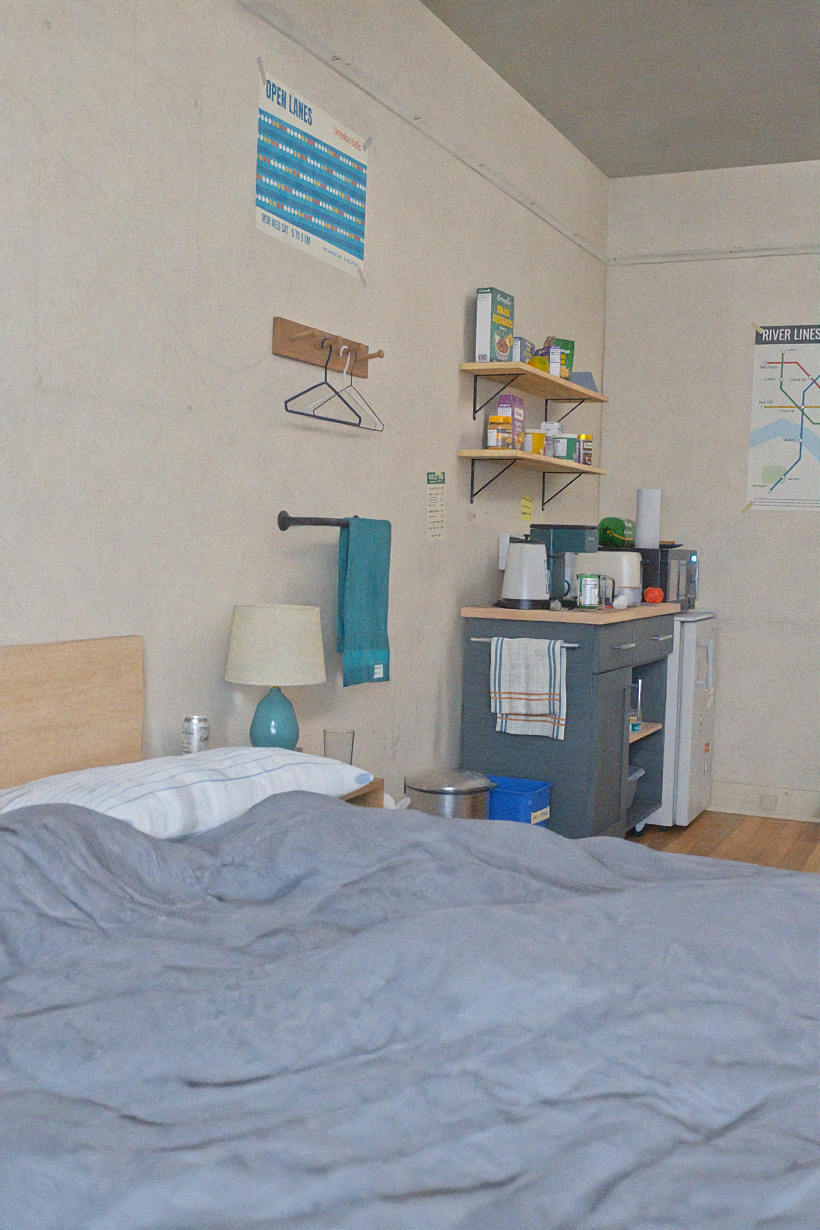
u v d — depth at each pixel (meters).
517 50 4.106
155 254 2.669
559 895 1.729
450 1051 1.228
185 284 2.771
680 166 5.310
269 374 3.102
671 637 4.645
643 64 4.191
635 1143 1.055
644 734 4.636
